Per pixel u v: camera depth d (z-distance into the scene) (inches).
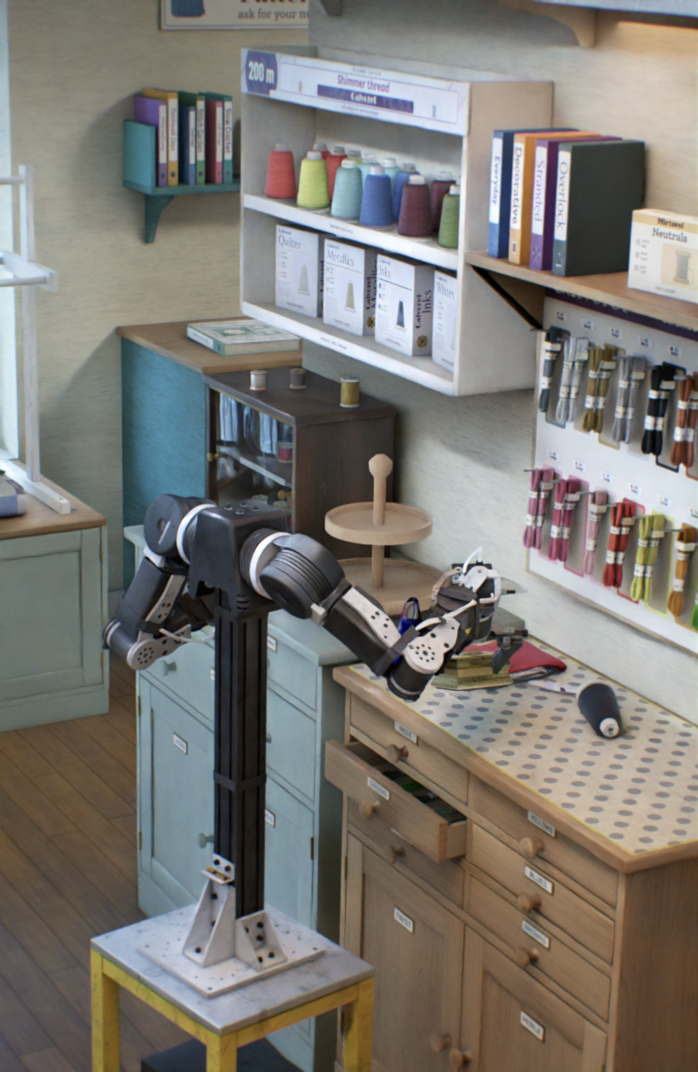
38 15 226.80
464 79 149.34
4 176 232.00
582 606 145.26
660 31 129.75
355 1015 134.75
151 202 237.31
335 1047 154.86
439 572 155.33
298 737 149.45
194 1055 140.07
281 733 151.84
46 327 237.19
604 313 137.22
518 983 128.57
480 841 130.40
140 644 133.21
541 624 150.11
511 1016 130.25
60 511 218.32
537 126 140.52
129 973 133.99
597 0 118.19
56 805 201.38
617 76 134.15
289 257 167.54
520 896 124.75
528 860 125.91
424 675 121.05
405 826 134.62
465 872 132.61
